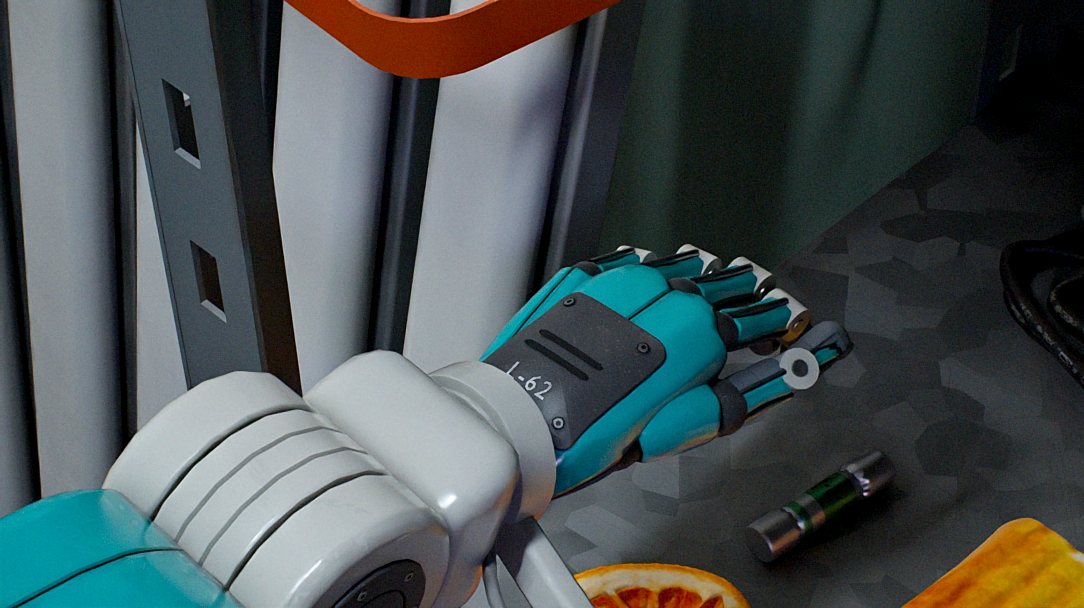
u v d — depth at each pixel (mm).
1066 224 806
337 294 919
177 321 574
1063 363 742
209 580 463
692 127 1053
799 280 788
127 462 482
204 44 484
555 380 543
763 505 714
